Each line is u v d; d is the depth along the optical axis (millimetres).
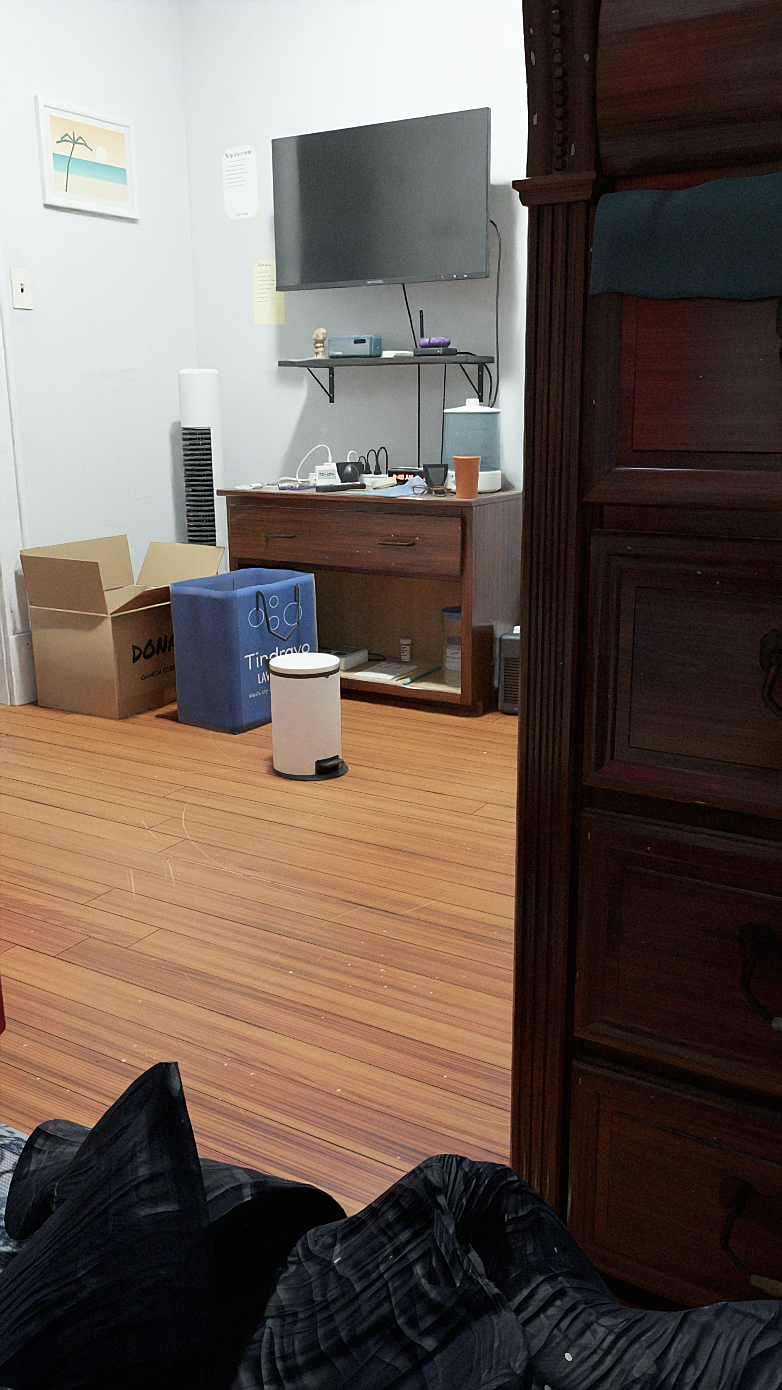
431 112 3316
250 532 3491
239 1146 1414
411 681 3390
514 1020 1024
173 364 3861
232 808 2574
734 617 842
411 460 3610
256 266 3745
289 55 3510
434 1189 337
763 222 733
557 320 860
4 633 3390
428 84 3302
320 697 2725
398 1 3292
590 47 793
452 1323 295
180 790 2694
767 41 731
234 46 3602
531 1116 1040
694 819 913
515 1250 343
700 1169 963
